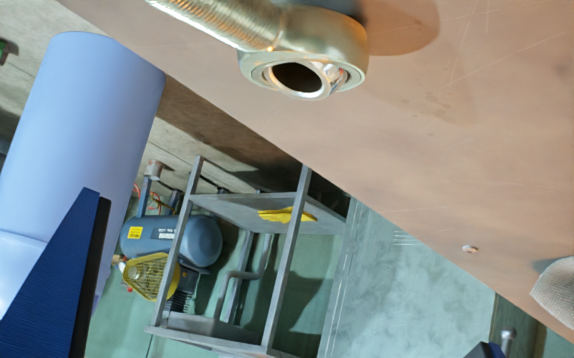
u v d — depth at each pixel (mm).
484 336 2136
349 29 193
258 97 276
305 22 186
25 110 2294
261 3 176
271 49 185
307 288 3236
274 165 3181
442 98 240
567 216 322
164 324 3403
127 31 246
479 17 189
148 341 3794
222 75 264
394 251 2476
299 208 2765
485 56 207
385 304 2415
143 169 3741
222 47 242
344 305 2523
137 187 3987
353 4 198
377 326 2401
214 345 2758
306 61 193
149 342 3785
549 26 184
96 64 2263
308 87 212
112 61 2283
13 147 2241
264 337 2621
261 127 306
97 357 4027
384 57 223
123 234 3736
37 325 71
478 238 390
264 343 2609
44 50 2517
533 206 320
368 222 2597
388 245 2502
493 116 244
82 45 2279
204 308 3614
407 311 2349
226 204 3151
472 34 198
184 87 2567
